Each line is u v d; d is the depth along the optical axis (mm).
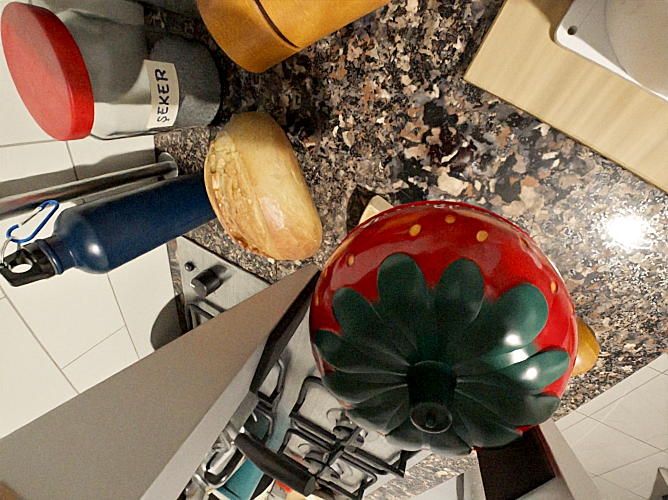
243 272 359
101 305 344
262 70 197
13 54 148
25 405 287
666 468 1216
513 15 142
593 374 237
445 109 191
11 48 146
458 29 165
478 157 197
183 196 271
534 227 203
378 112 210
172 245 411
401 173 226
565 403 264
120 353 408
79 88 146
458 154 202
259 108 248
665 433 1132
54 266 183
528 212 200
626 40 116
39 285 260
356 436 372
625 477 1350
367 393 51
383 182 236
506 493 51
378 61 193
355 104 214
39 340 279
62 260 187
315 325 56
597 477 1433
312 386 427
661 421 1114
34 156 216
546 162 180
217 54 238
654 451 1200
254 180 196
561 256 204
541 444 51
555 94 152
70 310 304
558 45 140
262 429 619
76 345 328
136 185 326
